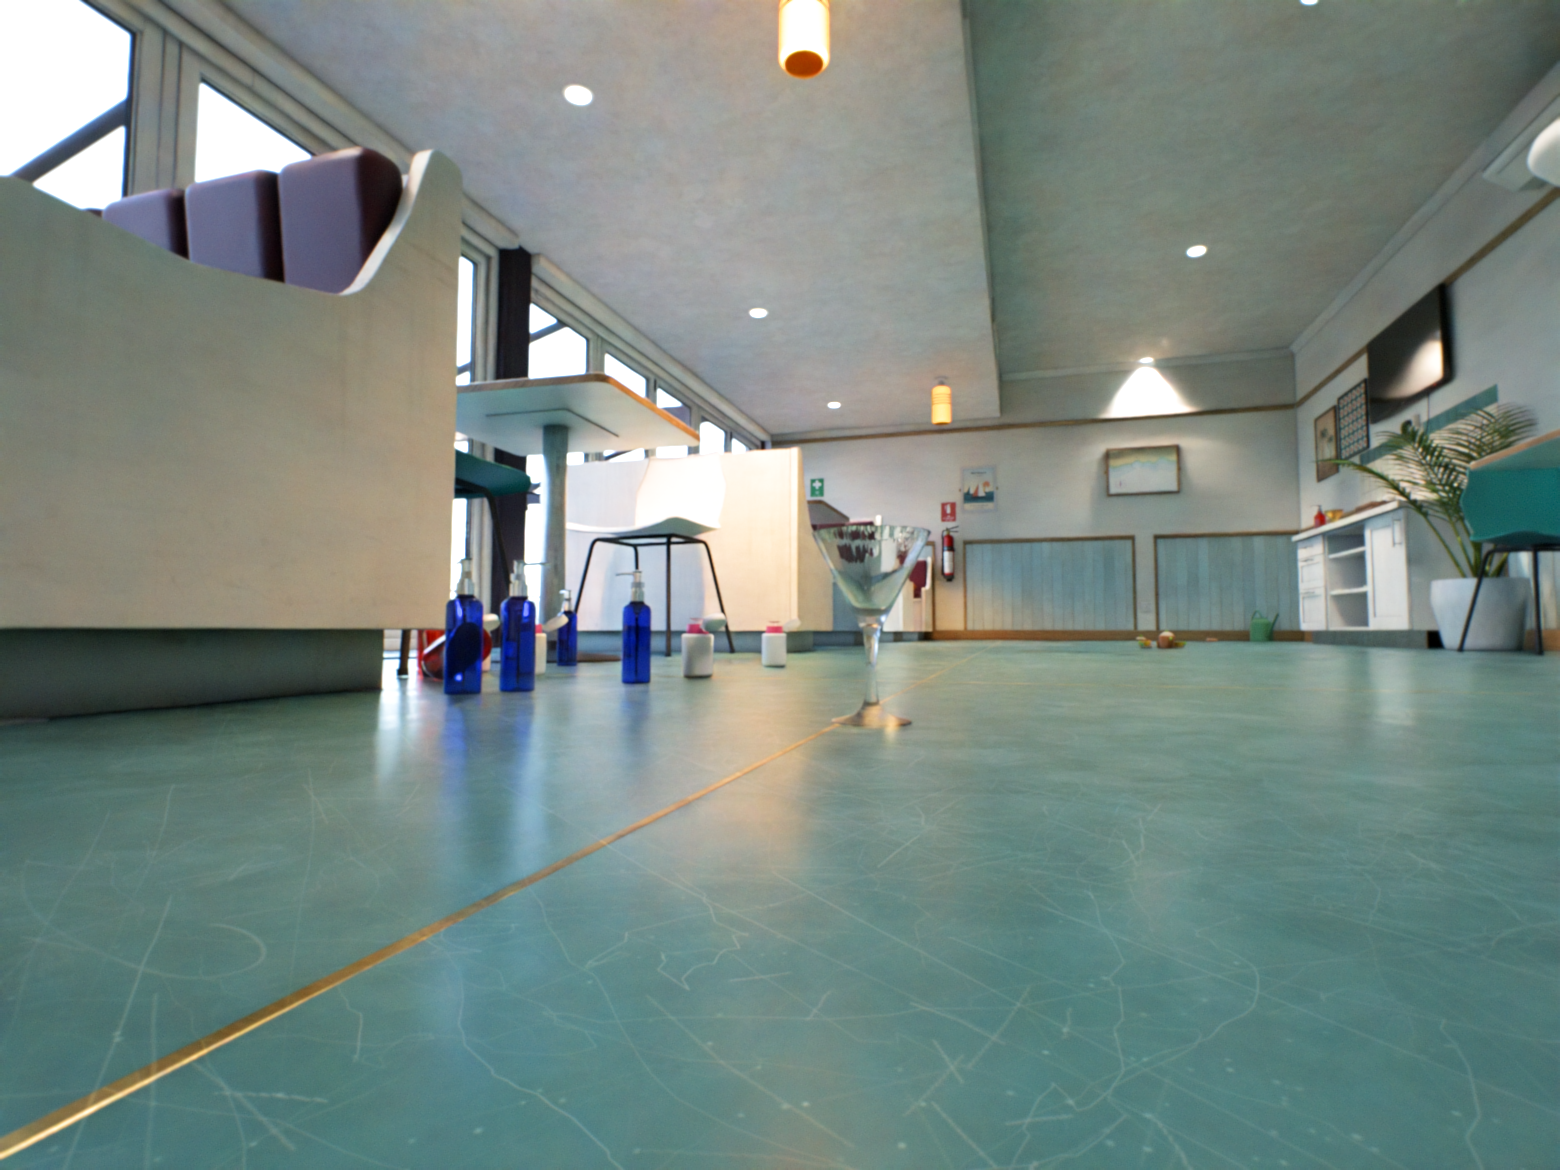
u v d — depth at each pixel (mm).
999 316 6425
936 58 2944
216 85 2813
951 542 7831
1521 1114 144
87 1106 145
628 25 2785
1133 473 7469
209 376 869
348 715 817
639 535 2818
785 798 415
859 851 316
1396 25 3336
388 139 3388
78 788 439
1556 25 3335
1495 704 961
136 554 794
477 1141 136
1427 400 4843
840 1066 160
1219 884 275
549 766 512
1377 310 5492
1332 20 3309
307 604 984
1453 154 4236
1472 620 3682
